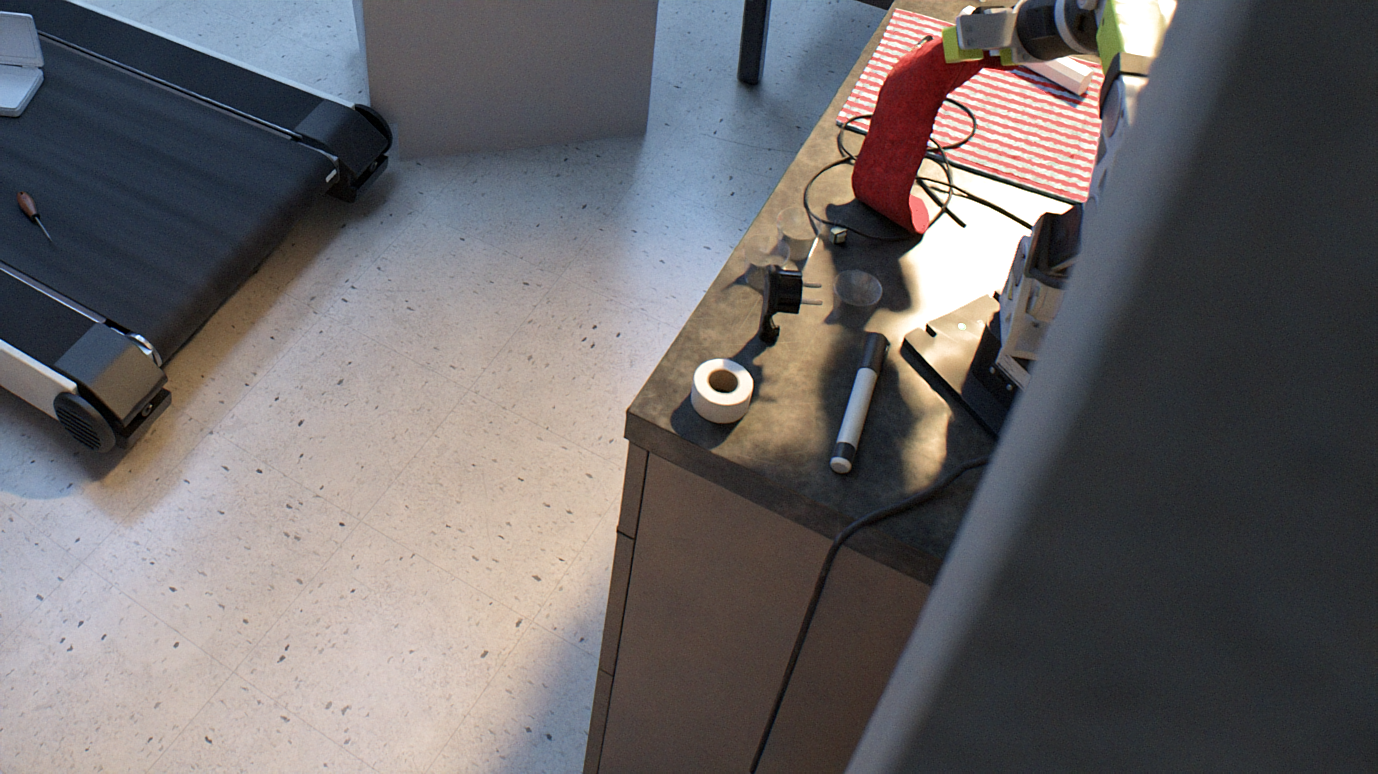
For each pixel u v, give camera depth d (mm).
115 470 2060
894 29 1419
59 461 2079
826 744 1119
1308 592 61
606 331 2233
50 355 2041
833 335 1086
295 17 3054
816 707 1097
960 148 1256
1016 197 1200
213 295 2165
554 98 2568
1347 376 54
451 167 2602
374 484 2012
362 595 1855
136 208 2315
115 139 2473
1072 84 1299
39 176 2399
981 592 77
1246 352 57
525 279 2345
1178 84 74
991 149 1251
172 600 1864
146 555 1929
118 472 2056
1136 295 60
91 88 2606
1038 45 1002
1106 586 70
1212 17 63
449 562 1891
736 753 1222
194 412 2148
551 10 2442
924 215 1178
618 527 1138
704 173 2538
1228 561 64
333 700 1724
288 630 1815
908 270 1138
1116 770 77
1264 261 55
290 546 1930
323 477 2029
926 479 961
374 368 2202
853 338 1081
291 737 1683
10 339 2073
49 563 1924
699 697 1207
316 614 1834
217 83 2587
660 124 2665
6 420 2152
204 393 2179
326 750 1665
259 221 2273
